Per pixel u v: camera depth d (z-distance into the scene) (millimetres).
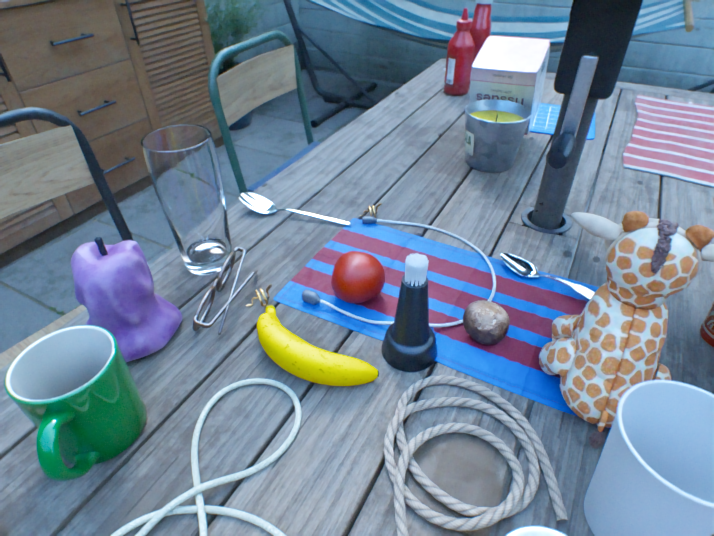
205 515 367
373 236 664
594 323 406
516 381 465
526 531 256
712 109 1038
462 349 498
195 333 520
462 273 598
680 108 1046
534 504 372
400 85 3492
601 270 602
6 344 1493
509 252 634
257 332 488
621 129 960
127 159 2093
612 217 700
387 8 2833
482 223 690
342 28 3481
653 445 353
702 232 347
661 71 2708
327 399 451
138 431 416
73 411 353
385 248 642
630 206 725
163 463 401
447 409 441
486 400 449
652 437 350
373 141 922
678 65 2653
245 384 462
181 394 457
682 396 323
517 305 551
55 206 1885
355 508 372
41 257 1854
